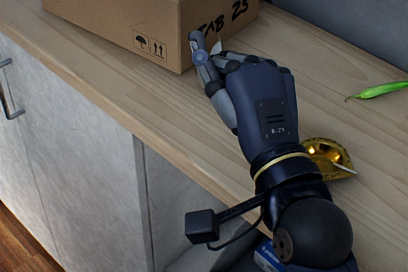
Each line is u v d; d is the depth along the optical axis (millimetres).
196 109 713
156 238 930
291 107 547
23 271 1558
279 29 850
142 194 833
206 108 714
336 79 759
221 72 552
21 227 1674
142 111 710
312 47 815
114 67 779
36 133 1047
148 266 969
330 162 634
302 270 460
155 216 889
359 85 750
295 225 466
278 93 534
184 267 1014
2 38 932
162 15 715
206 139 673
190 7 707
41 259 1590
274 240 487
